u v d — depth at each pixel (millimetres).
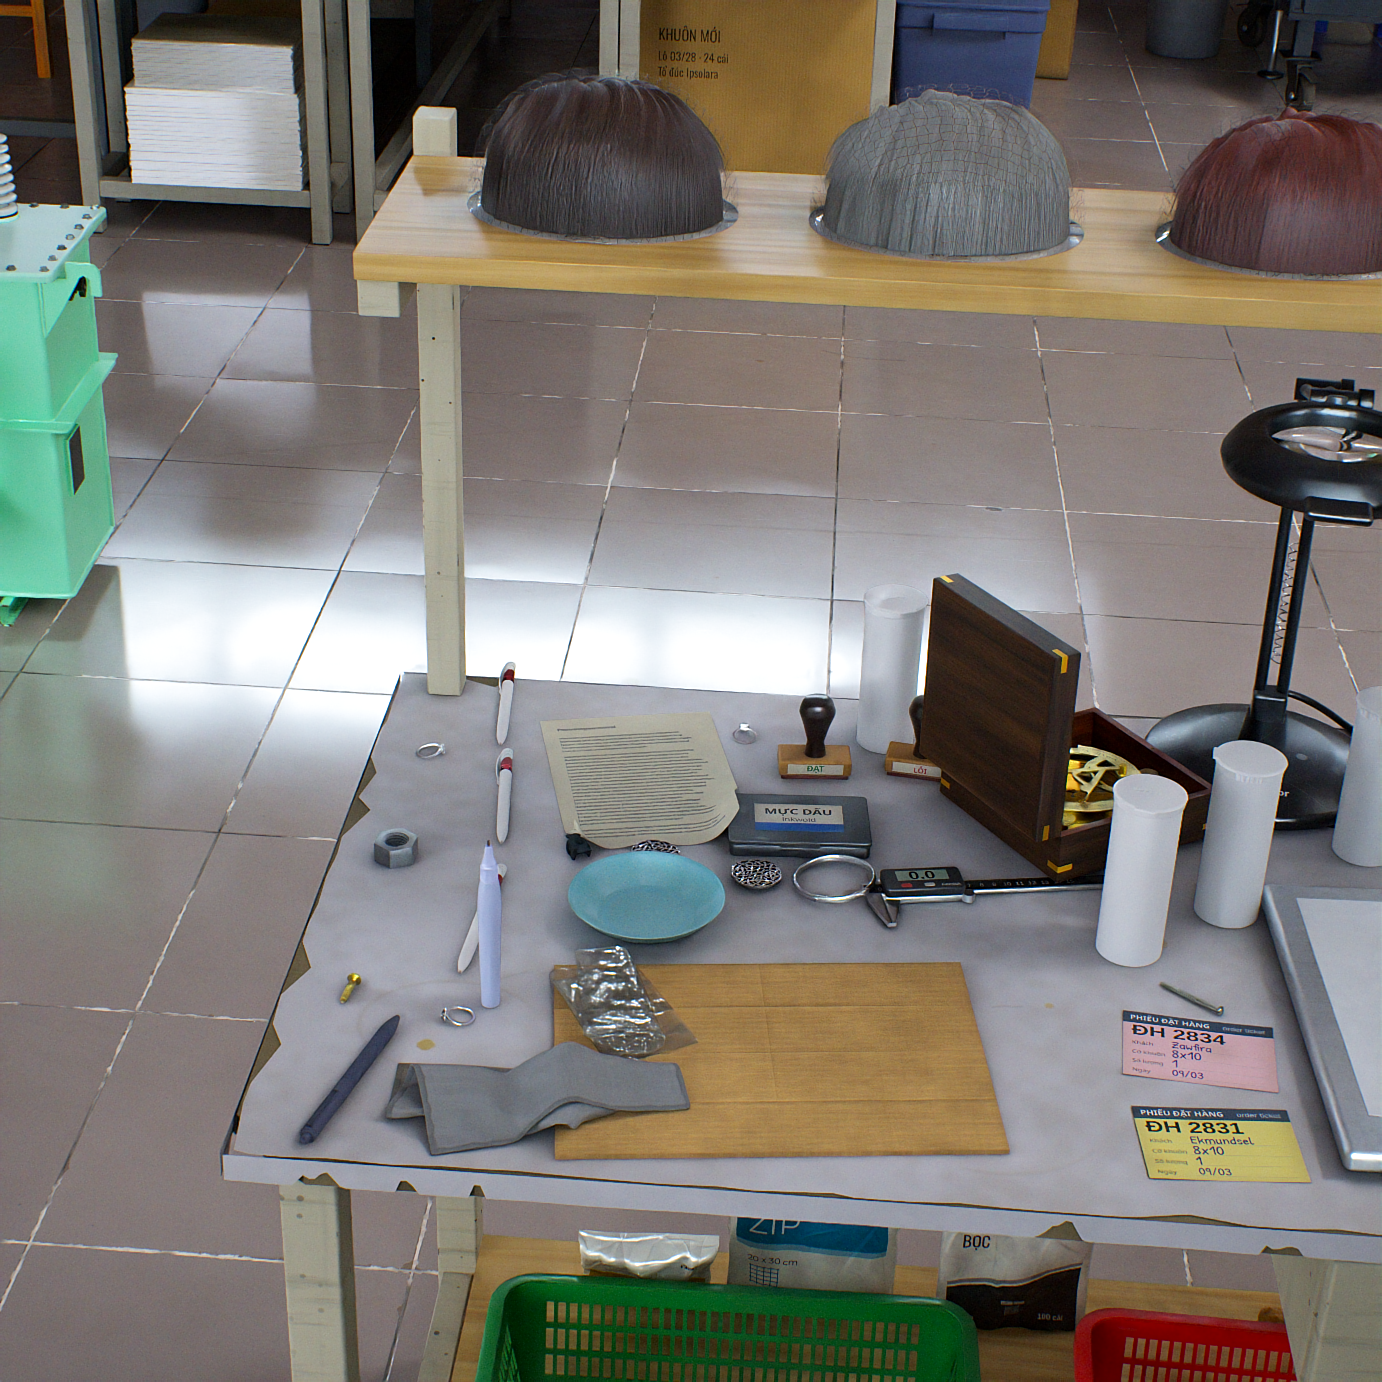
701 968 1723
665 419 4738
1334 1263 1551
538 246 1659
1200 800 1874
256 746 3565
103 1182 2700
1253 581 4166
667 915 1781
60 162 6140
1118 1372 2170
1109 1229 1510
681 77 5573
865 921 1789
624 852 1863
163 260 5490
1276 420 1645
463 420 4702
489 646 3868
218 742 3572
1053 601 4074
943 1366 2166
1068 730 1769
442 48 7298
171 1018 2972
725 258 1648
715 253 1657
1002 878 1837
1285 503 1575
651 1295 2168
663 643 3895
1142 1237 1511
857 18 5477
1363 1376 1593
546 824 1896
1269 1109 1605
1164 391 4951
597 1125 1564
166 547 4157
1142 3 8124
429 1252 2615
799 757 1965
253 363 4938
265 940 3126
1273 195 1640
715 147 1683
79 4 5384
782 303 5358
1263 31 7542
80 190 5937
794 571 4147
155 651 3819
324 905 1786
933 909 1806
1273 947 1775
